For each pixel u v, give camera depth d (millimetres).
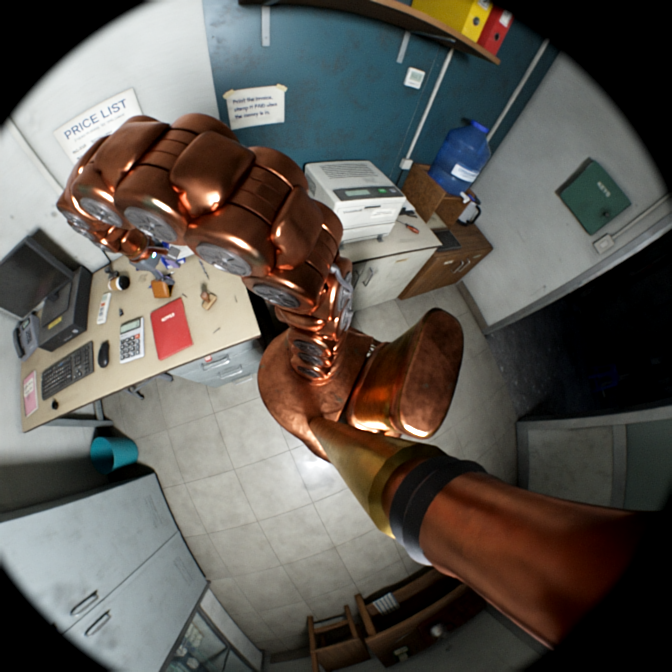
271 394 597
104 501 585
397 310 1667
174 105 353
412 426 313
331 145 736
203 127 98
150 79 233
